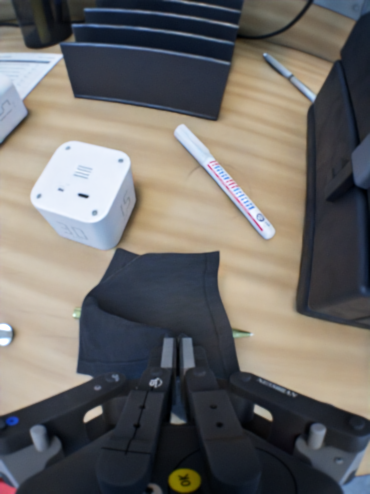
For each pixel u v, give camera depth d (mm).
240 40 361
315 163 242
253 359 190
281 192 250
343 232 160
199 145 243
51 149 249
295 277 218
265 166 260
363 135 155
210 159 241
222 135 271
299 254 226
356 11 272
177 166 251
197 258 188
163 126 270
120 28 218
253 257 222
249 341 195
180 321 185
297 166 265
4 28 359
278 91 313
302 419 72
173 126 271
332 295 153
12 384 166
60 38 331
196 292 197
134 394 82
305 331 200
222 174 236
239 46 352
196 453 61
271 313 204
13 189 229
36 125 261
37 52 321
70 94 283
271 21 335
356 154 144
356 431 60
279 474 51
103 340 158
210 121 278
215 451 53
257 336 197
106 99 275
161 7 238
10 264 202
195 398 80
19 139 253
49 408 75
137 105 277
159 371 105
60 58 312
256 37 345
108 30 221
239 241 226
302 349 194
